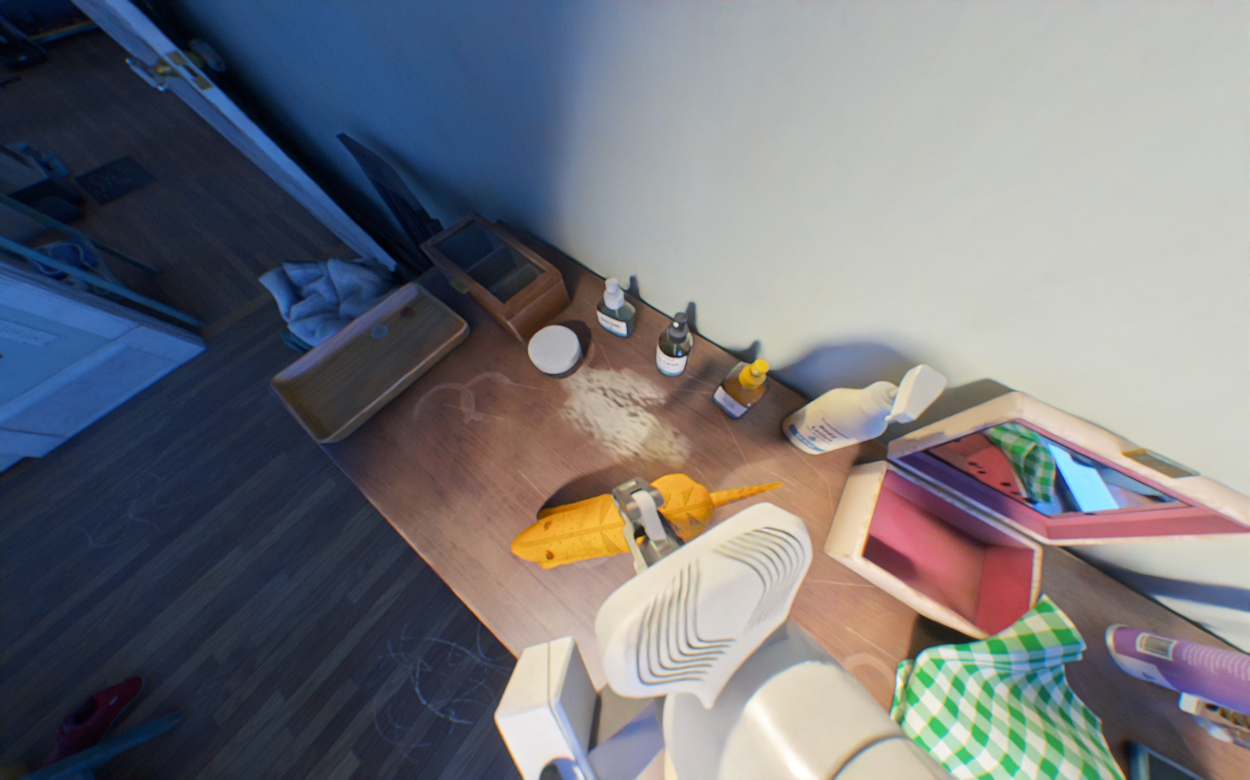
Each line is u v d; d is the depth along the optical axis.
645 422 0.373
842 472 0.350
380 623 0.967
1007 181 0.159
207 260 1.620
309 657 0.927
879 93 0.163
